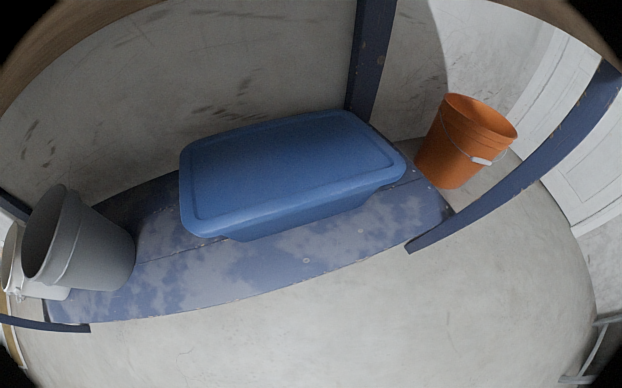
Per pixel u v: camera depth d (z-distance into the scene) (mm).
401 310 480
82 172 361
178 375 329
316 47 364
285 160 310
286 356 409
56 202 226
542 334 318
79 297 269
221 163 308
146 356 346
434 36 365
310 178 290
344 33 338
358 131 356
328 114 382
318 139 340
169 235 399
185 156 314
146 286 326
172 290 329
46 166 250
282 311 485
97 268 238
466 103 562
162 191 468
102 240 263
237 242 396
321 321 470
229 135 343
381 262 566
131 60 213
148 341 382
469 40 373
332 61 416
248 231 331
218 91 394
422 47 408
